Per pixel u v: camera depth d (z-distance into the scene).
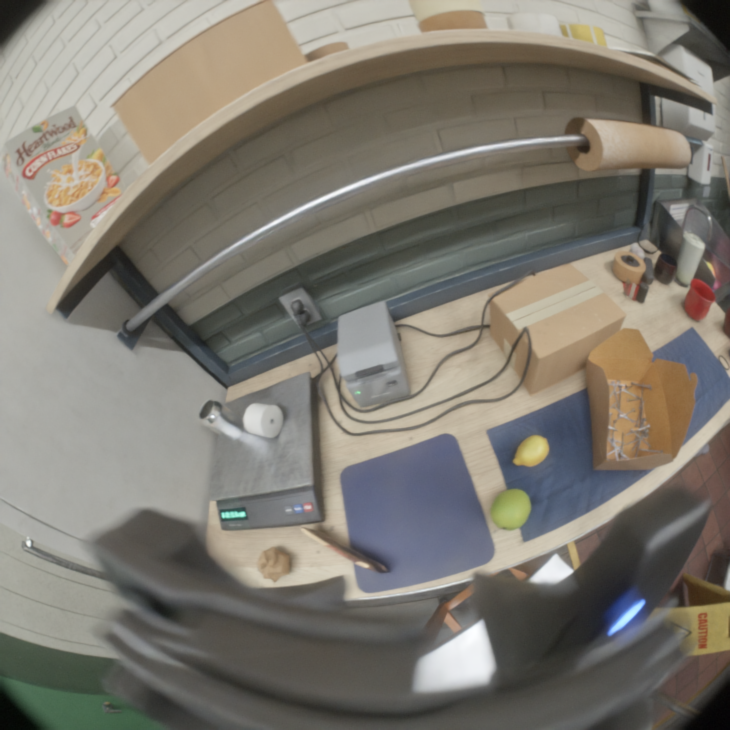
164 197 0.460
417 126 0.438
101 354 0.462
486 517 0.406
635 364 0.379
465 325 0.684
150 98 0.161
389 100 0.391
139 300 0.638
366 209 0.585
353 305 0.785
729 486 0.414
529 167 0.500
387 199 0.571
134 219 0.388
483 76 0.335
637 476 0.308
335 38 0.275
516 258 0.695
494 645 0.060
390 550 0.428
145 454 0.516
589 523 0.315
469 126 0.435
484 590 0.084
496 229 0.640
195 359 0.847
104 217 0.244
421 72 0.343
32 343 0.275
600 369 0.341
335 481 0.558
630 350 0.369
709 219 0.325
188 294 0.670
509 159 0.490
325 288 0.731
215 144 0.294
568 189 0.535
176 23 0.150
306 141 0.447
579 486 0.360
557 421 0.448
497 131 0.438
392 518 0.465
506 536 0.371
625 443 0.352
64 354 0.357
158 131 0.200
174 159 0.227
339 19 0.237
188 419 0.703
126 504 0.409
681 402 0.244
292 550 0.487
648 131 0.210
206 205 0.504
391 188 0.548
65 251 0.266
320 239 0.624
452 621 0.723
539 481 0.401
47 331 0.316
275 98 0.215
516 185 0.540
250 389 0.849
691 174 0.329
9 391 0.207
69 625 0.280
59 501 0.255
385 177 0.377
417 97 0.386
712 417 0.248
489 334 0.638
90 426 0.389
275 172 0.485
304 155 0.468
